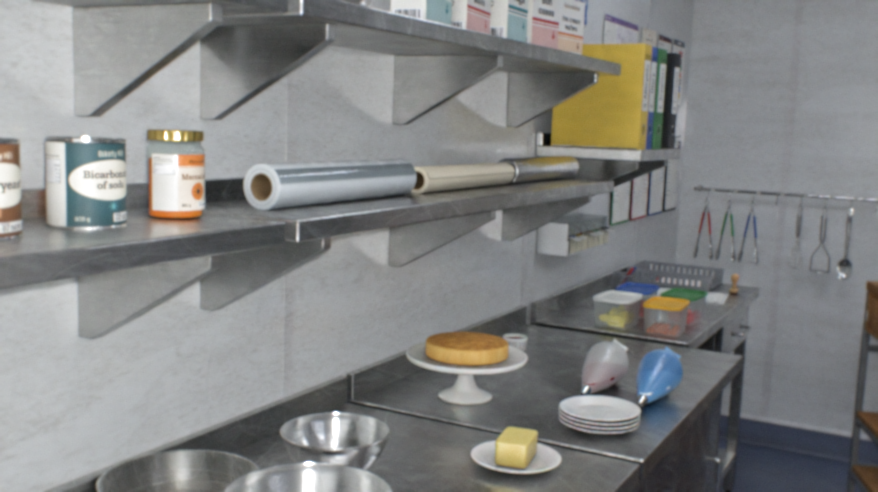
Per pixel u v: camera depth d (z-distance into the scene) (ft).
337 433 5.808
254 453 5.807
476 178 7.194
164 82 5.116
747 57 14.635
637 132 9.304
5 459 4.454
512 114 9.052
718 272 12.859
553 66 7.846
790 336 14.757
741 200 14.903
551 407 6.966
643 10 12.631
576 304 10.997
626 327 9.835
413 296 7.800
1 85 4.244
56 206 3.974
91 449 4.913
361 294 7.087
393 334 7.569
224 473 5.183
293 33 5.003
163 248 3.877
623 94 9.333
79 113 4.589
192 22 4.183
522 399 7.142
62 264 3.437
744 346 12.614
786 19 14.306
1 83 4.243
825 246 14.372
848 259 14.234
